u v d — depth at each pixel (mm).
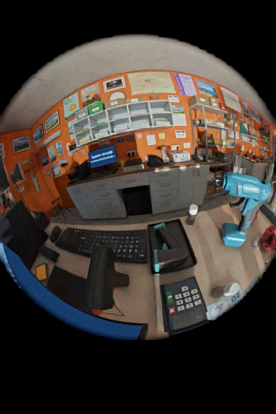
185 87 911
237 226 173
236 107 777
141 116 1125
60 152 1592
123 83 957
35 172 1576
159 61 486
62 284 122
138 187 1626
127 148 1614
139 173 1241
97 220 1755
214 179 178
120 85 980
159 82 928
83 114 1021
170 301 82
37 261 169
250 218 117
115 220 1697
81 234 343
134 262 229
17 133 672
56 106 1018
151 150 1623
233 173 137
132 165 1223
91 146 1581
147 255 250
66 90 757
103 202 1491
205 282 113
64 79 441
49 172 1822
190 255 207
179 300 78
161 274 176
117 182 1310
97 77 772
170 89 992
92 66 434
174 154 1273
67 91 804
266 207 133
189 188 1333
